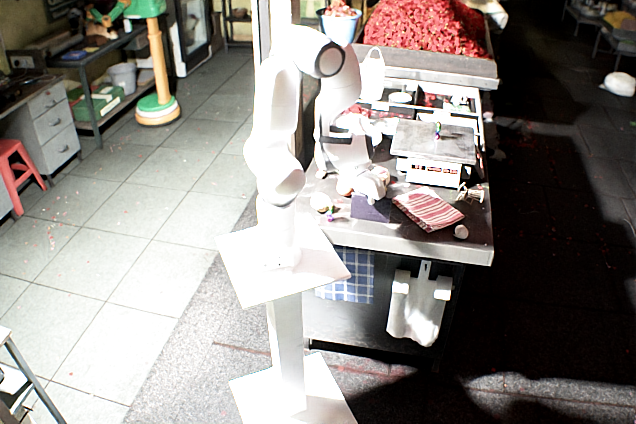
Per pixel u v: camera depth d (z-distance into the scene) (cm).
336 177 199.5
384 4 343.3
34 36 364.8
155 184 351.5
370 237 171.3
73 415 198.9
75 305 253.5
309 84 505.1
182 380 218.1
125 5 358.5
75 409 201.5
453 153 191.4
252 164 134.6
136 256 287.6
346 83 129.7
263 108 122.0
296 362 183.4
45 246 293.0
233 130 420.0
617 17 557.8
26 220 314.9
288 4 277.7
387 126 241.1
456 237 169.2
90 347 230.9
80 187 348.4
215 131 418.7
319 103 137.3
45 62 333.2
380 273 194.9
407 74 321.4
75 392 208.9
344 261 185.0
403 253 172.3
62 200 334.7
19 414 159.0
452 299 194.8
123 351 230.2
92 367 221.1
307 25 565.4
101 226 310.7
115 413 201.7
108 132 420.7
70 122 356.0
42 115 323.6
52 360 222.6
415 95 272.5
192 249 293.8
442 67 314.2
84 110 386.0
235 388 214.8
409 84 288.2
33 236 300.9
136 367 222.9
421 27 318.6
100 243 296.7
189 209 326.8
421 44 312.6
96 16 348.0
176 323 246.6
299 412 205.6
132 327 243.0
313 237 163.3
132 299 259.0
